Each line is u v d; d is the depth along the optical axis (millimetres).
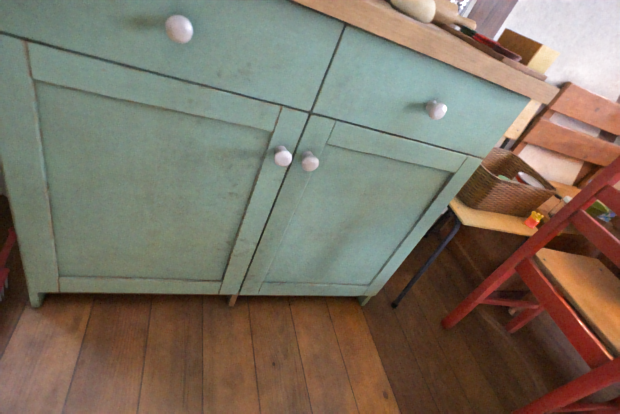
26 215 627
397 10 637
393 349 1132
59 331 806
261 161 683
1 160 549
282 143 656
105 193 644
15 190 589
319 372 972
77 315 846
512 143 1504
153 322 903
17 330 778
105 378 769
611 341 834
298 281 1000
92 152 584
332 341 1067
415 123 701
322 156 711
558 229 973
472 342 1295
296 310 1106
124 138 581
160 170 640
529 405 947
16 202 604
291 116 622
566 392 870
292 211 788
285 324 1051
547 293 962
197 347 897
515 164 1331
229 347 930
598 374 816
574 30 1190
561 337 1532
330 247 927
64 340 796
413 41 554
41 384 721
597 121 1473
